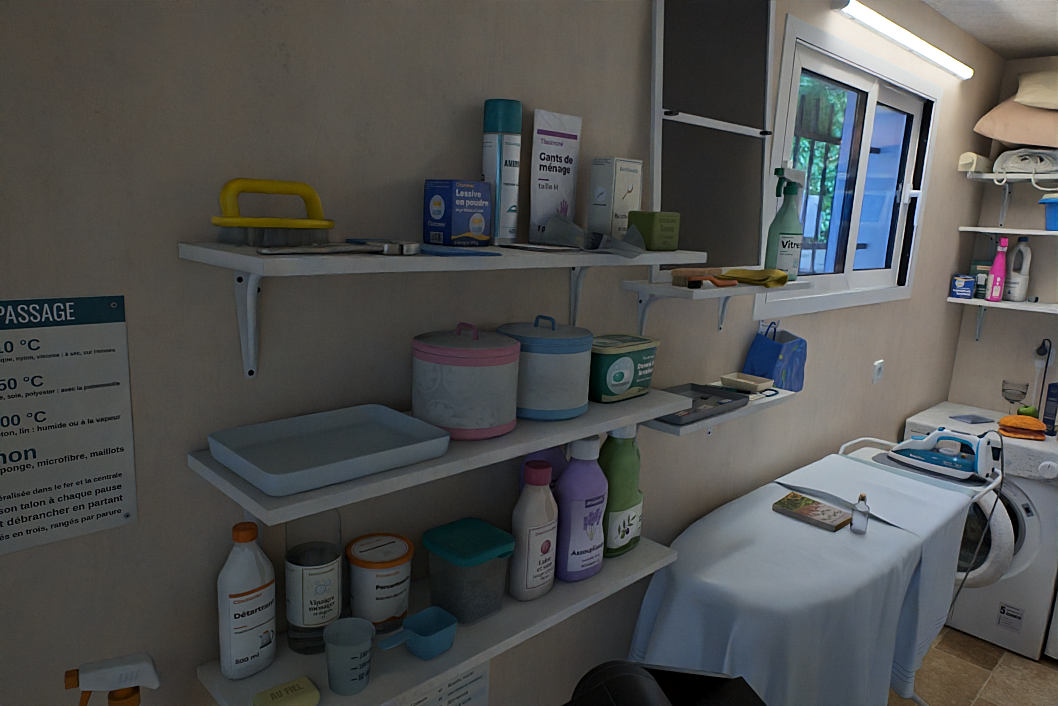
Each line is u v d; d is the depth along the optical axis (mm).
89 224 848
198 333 958
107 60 832
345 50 1033
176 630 1009
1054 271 3206
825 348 2407
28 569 867
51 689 909
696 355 1845
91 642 932
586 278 1490
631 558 1427
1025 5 2457
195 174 921
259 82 956
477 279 1283
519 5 1241
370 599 1118
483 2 1187
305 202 972
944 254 3120
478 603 1199
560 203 1339
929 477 2314
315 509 851
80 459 883
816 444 2498
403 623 1089
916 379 3154
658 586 1707
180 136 900
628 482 1403
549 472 1231
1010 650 2917
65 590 900
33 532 862
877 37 2264
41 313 828
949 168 2967
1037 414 3080
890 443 2561
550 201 1321
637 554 1445
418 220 1173
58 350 846
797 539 1782
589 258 1116
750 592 1492
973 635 3011
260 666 1027
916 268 2900
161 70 872
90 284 860
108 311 876
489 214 1166
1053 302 3220
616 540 1415
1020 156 3011
